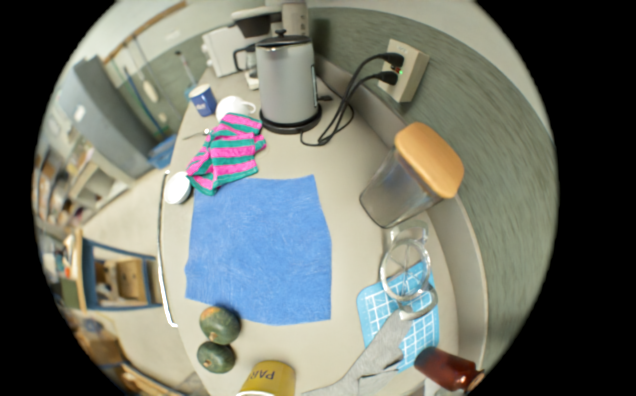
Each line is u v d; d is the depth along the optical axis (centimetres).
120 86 69.5
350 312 20.0
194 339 17.3
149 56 67.7
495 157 9.2
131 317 70.8
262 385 9.3
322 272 23.4
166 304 21.7
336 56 39.2
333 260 24.3
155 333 69.6
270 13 27.0
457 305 15.3
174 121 155.1
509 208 7.4
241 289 22.5
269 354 17.0
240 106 37.7
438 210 22.7
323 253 24.5
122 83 68.8
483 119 9.4
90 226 122.3
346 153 33.8
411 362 12.0
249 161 33.5
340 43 33.4
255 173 32.3
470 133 12.9
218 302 21.3
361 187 29.9
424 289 18.0
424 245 23.5
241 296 22.0
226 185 31.5
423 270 20.9
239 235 26.4
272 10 23.7
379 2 12.0
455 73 10.4
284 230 26.4
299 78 25.5
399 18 12.0
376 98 30.6
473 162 13.9
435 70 13.7
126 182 136.7
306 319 19.9
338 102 43.3
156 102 119.0
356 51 29.8
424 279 19.3
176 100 132.4
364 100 35.4
